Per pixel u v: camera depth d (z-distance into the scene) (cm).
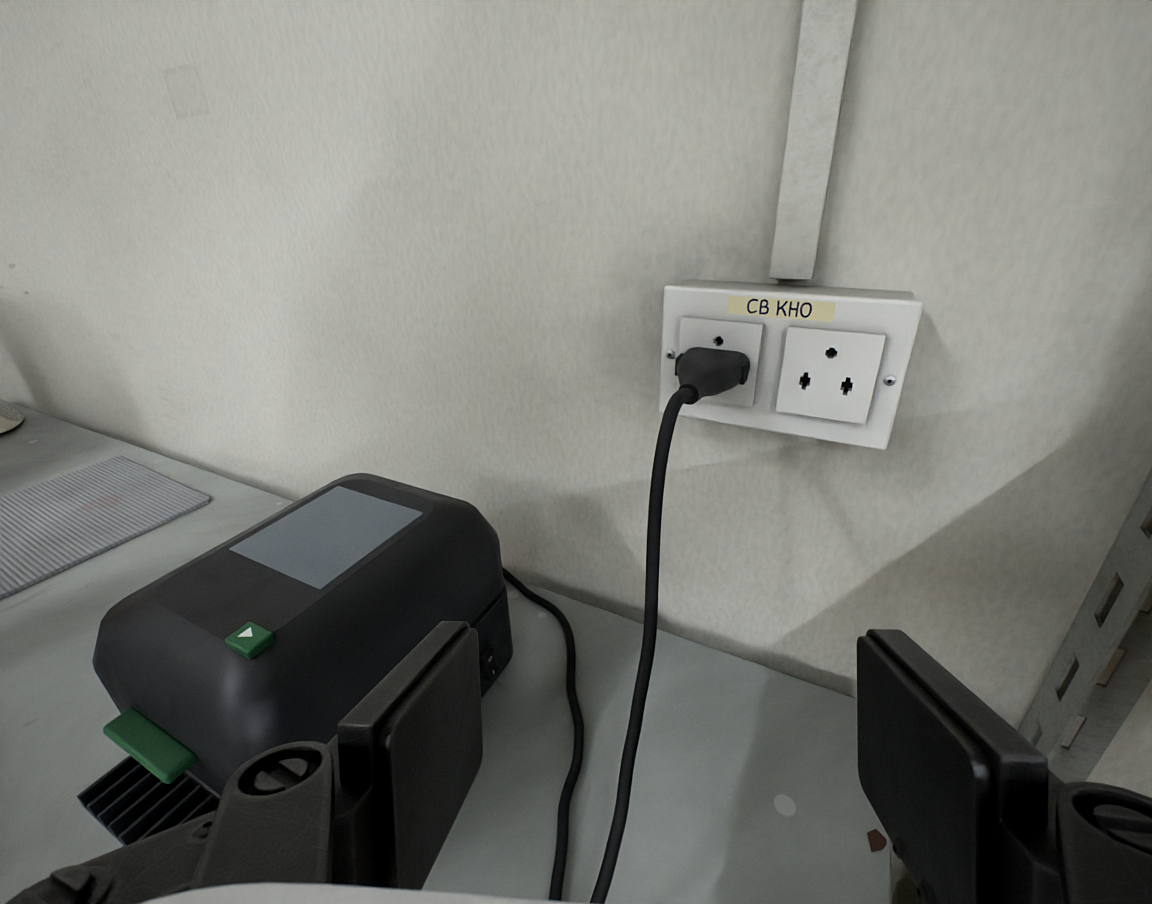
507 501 46.2
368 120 37.1
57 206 61.0
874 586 33.7
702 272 30.8
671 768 30.9
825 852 26.9
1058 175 22.4
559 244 34.2
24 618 43.2
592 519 42.5
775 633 38.8
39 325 76.7
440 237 38.3
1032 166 22.7
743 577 38.1
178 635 22.8
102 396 76.6
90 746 33.0
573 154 31.5
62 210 60.9
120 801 23.6
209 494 60.0
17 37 51.7
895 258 26.2
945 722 7.1
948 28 22.2
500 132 33.0
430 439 47.6
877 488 31.2
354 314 45.6
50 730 34.1
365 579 25.8
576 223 33.1
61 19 47.6
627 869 26.4
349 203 40.9
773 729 32.9
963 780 6.6
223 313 54.5
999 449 27.5
